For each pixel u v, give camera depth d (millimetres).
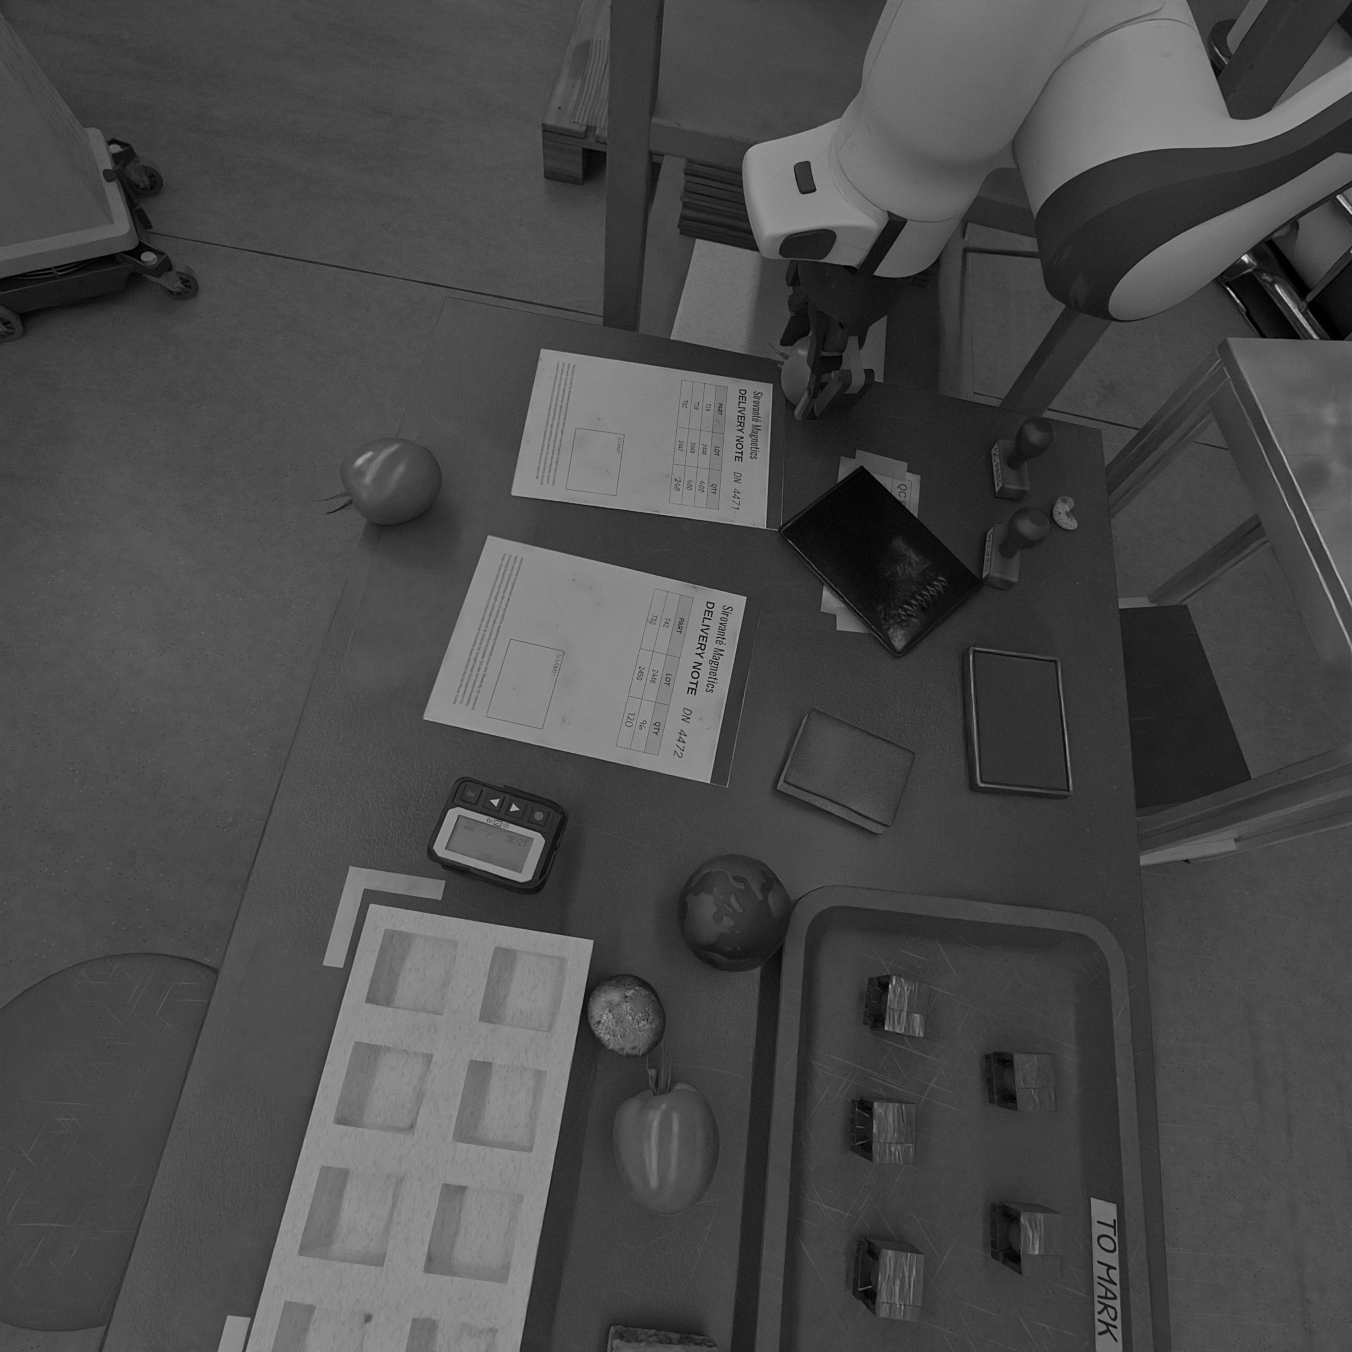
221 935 1145
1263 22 523
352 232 1674
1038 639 631
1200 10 2568
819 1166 468
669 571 606
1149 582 1630
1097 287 393
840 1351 434
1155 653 1261
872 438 682
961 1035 508
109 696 1247
